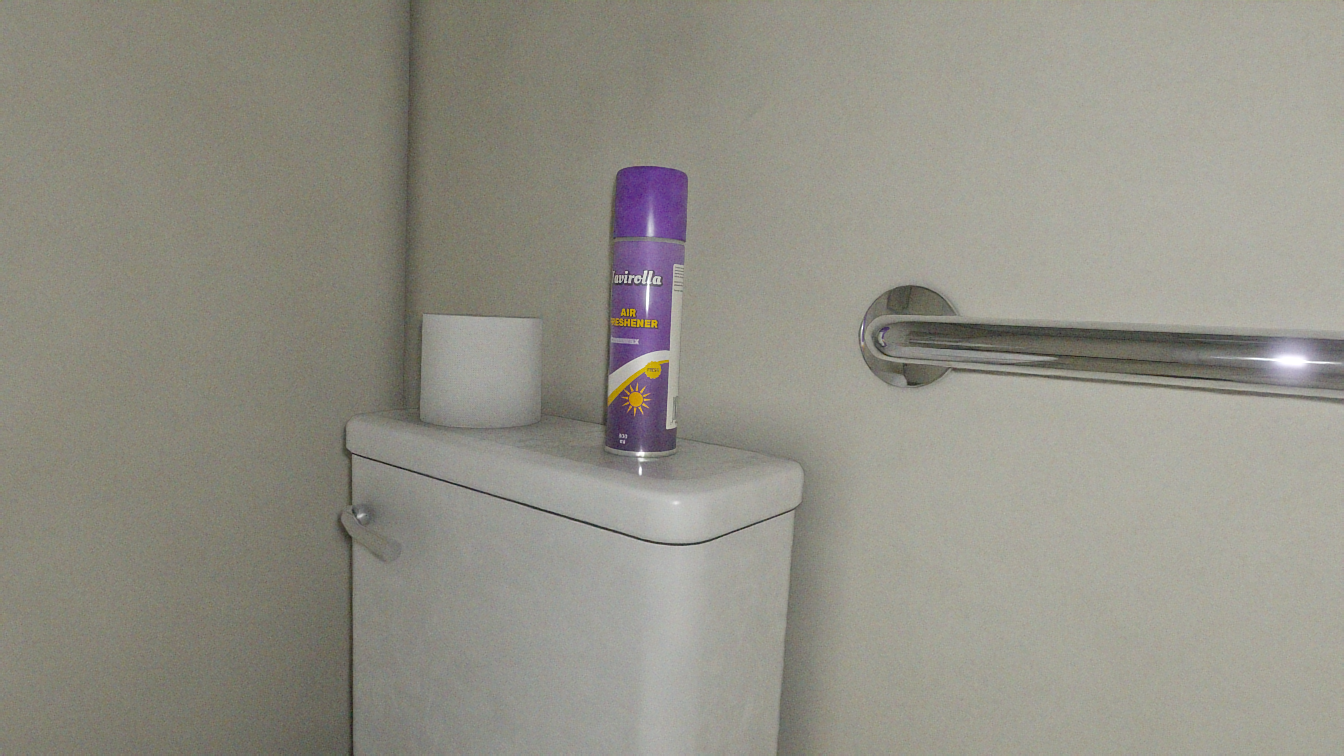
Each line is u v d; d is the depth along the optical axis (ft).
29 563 2.262
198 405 2.589
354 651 2.333
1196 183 1.453
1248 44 1.397
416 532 2.086
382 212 3.066
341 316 2.965
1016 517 1.675
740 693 1.736
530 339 2.222
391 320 3.136
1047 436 1.631
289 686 2.920
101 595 2.412
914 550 1.823
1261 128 1.389
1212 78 1.433
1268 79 1.381
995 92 1.678
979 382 1.717
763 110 2.053
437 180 3.005
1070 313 1.596
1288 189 1.367
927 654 1.811
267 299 2.740
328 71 2.848
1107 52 1.540
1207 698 1.465
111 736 2.465
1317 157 1.341
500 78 2.744
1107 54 1.540
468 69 2.860
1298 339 1.161
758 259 2.077
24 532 2.247
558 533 1.721
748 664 1.753
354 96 2.935
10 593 2.233
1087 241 1.572
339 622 3.062
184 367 2.546
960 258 1.736
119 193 2.364
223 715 2.736
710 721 1.645
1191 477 1.471
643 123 2.323
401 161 3.114
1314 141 1.343
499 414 2.166
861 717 1.923
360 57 2.941
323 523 2.975
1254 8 1.390
